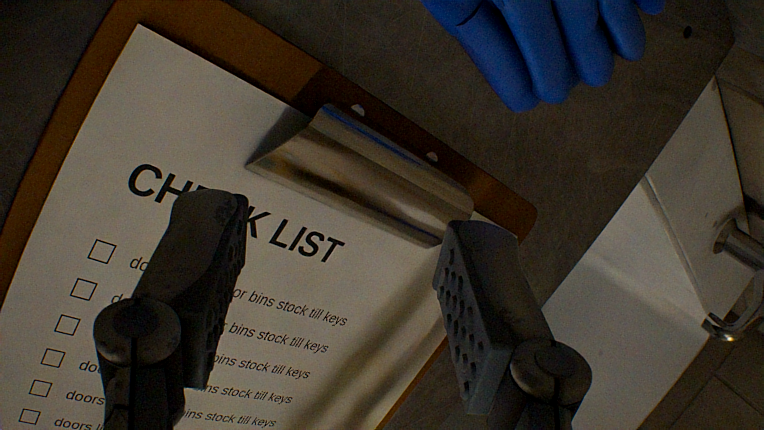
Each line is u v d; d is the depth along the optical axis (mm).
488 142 259
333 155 195
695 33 310
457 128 244
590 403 886
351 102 205
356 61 201
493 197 274
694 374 1220
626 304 911
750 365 1147
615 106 299
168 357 73
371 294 260
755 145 487
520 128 266
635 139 326
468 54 226
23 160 154
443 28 214
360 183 209
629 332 892
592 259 965
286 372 256
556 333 961
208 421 245
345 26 192
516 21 211
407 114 226
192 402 234
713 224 582
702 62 330
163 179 179
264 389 254
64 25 142
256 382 249
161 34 157
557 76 238
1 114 143
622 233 660
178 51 161
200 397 235
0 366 174
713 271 662
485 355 85
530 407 74
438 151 240
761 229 655
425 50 215
